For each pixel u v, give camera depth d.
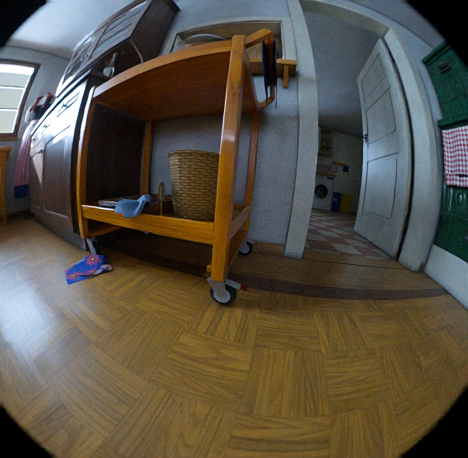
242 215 0.553
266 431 0.113
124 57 0.590
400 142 0.675
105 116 0.546
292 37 0.477
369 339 0.264
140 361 0.224
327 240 1.143
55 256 0.489
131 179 0.847
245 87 0.439
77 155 0.477
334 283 0.556
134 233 0.934
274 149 0.708
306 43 0.473
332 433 0.076
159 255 0.696
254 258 0.762
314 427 0.101
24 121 0.634
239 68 0.259
